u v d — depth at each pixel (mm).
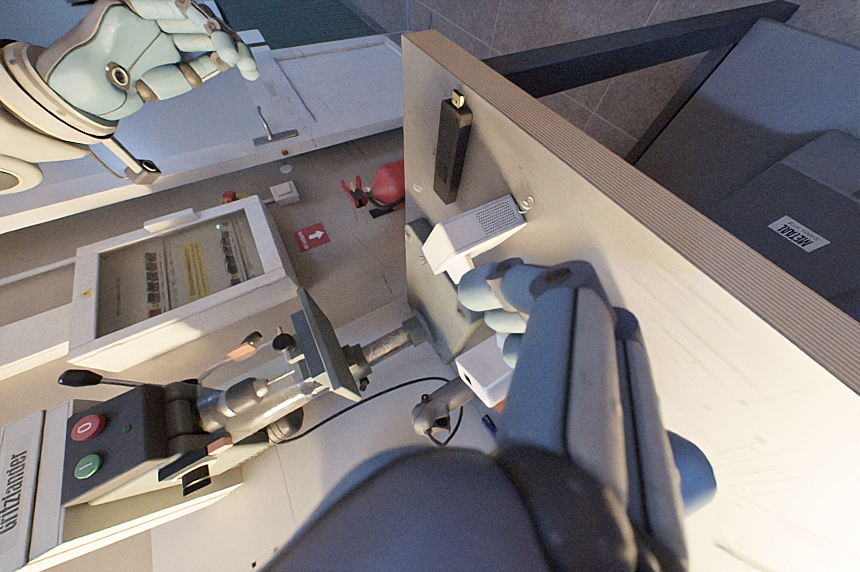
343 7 2026
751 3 547
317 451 552
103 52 187
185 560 461
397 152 1128
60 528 252
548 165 172
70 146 214
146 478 293
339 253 842
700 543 192
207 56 235
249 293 649
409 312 725
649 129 651
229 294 629
